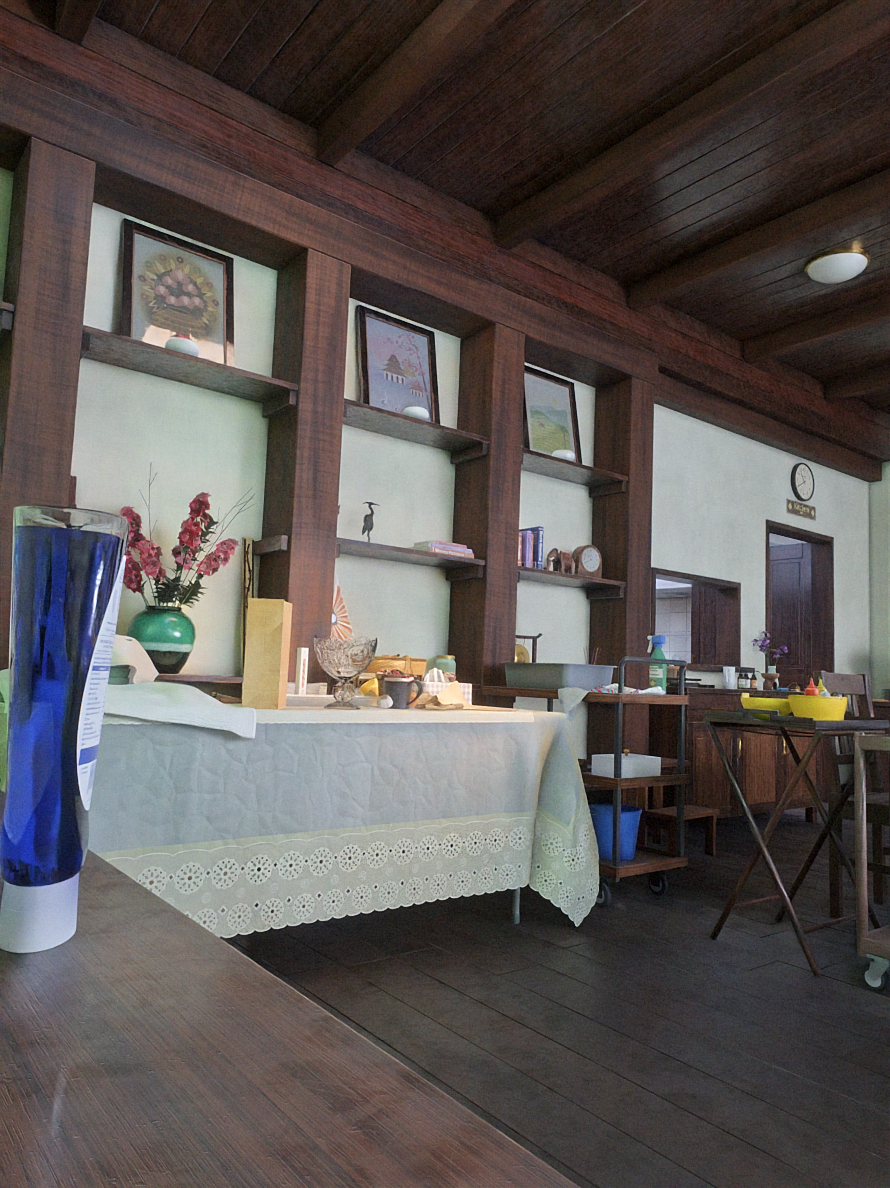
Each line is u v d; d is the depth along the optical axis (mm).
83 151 2879
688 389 5307
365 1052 336
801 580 6753
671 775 3294
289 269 3536
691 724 4584
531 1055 1896
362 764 2455
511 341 4114
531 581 4501
